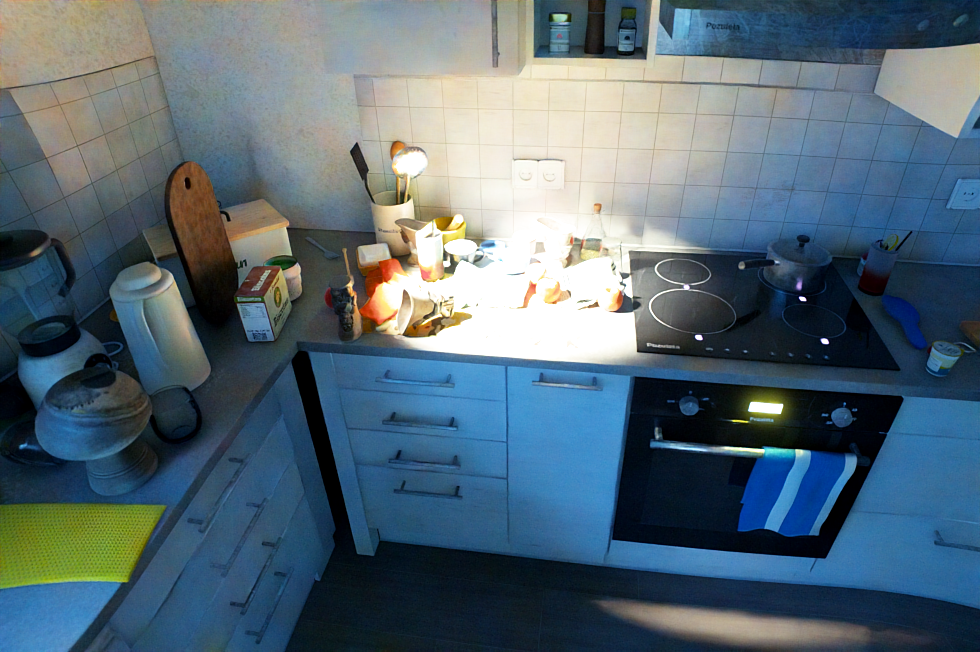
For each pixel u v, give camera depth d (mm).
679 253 1755
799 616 1729
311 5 1570
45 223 1377
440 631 1726
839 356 1323
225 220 1610
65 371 1133
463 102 1650
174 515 1003
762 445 1389
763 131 1577
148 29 1661
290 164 1839
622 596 1809
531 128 1662
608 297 1474
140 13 1630
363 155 1788
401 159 1741
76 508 997
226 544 1242
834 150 1574
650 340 1386
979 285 1592
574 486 1618
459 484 1682
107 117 1537
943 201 1600
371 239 1880
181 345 1217
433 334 1428
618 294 1478
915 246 1683
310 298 1579
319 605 1797
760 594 1797
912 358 1320
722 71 1510
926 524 1515
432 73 1308
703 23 1045
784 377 1275
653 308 1503
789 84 1501
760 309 1492
